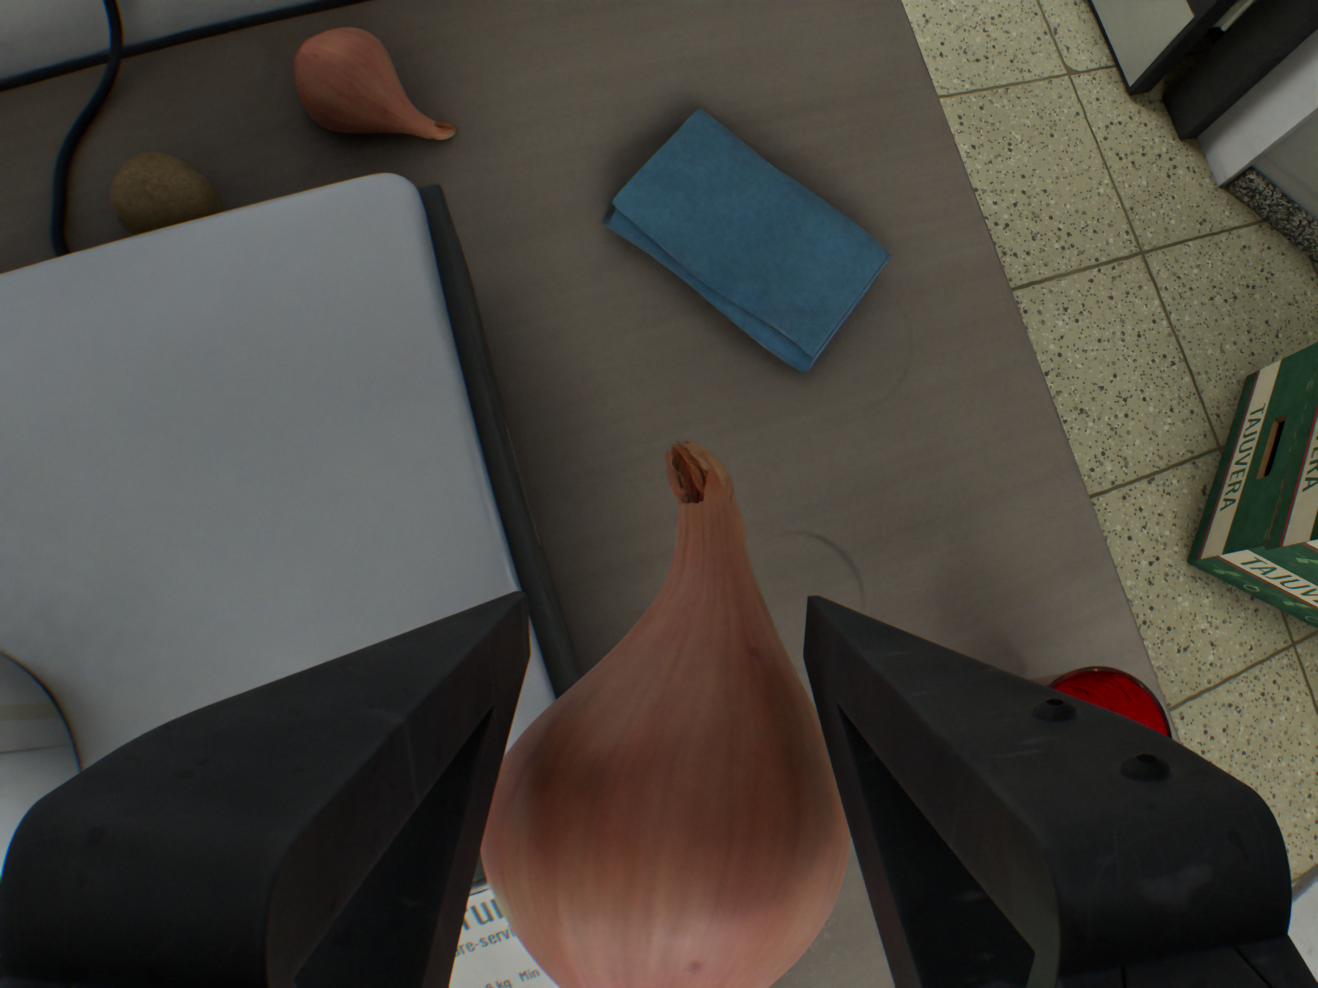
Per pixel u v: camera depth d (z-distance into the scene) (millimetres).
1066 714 94
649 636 133
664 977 107
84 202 394
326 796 64
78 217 391
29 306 271
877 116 550
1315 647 1440
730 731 122
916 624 479
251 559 279
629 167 495
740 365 486
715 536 147
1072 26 1611
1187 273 1548
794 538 472
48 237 383
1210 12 1389
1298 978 69
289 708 77
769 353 493
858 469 492
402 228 325
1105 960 68
